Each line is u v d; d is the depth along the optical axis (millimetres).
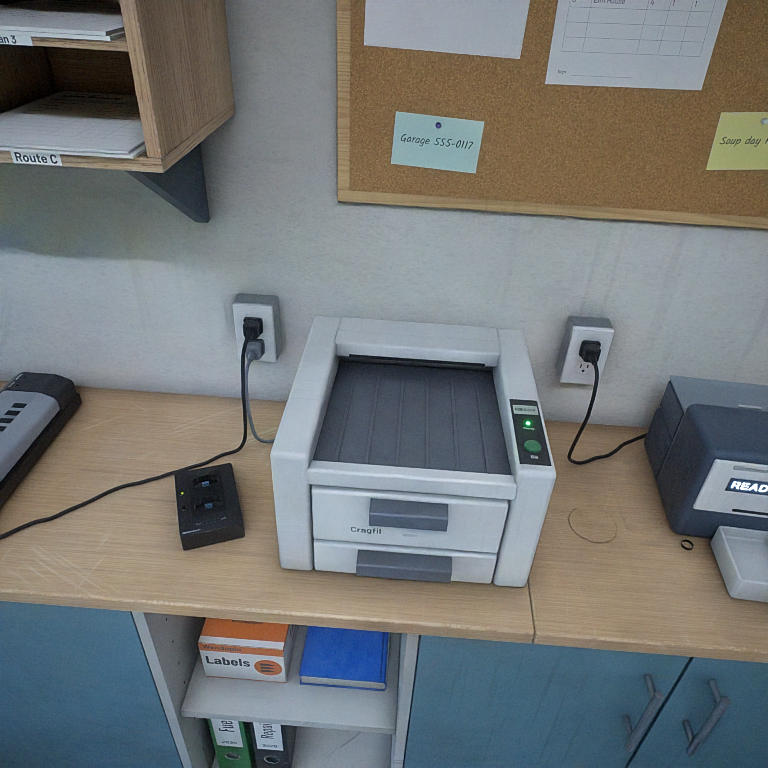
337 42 847
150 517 972
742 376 1135
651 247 1003
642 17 807
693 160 907
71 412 1152
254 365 1187
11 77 812
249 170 969
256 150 951
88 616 905
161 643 971
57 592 855
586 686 933
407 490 784
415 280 1062
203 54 773
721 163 906
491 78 860
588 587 901
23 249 1073
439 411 922
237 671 1115
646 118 878
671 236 990
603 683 925
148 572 888
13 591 855
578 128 891
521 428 823
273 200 995
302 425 809
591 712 976
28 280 1108
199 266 1071
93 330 1162
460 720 1015
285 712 1086
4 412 1055
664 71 842
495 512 791
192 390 1231
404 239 1020
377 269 1054
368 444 835
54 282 1107
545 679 929
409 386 983
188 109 737
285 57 873
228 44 867
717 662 876
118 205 1016
